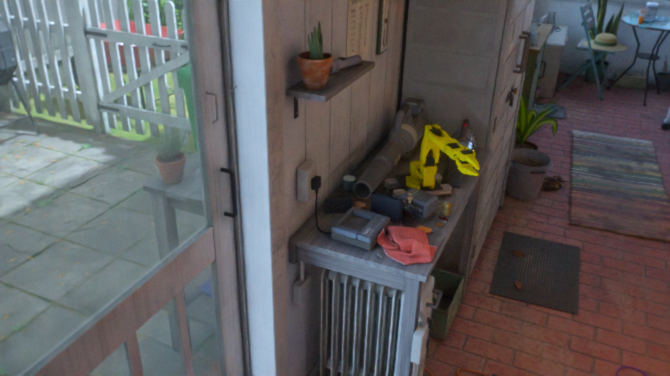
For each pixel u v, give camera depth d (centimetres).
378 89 237.9
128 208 130.3
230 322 182.5
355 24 200.0
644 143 459.9
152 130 132.1
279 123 159.4
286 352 200.0
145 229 137.3
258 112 152.4
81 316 124.0
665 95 566.6
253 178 162.7
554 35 557.5
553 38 546.9
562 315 278.2
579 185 394.6
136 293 136.6
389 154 220.7
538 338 263.9
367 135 237.7
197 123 147.3
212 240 162.5
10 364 109.4
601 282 301.5
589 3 552.9
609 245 332.2
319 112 188.6
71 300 120.3
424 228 192.8
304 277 202.1
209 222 161.1
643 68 591.8
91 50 426.2
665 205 372.6
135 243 135.1
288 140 172.3
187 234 153.7
